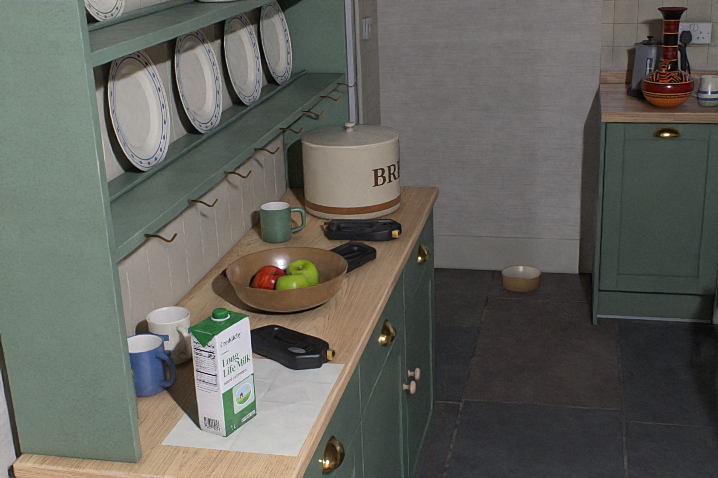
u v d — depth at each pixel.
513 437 3.306
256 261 2.281
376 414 2.303
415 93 4.580
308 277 2.187
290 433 1.670
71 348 1.551
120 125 1.864
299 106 2.491
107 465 1.597
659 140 3.849
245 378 1.686
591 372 3.728
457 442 3.290
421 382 2.983
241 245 2.592
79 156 1.436
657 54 3.978
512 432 3.337
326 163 2.707
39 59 1.398
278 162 2.949
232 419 1.671
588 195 4.564
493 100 4.513
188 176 1.895
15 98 1.427
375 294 2.239
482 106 4.533
